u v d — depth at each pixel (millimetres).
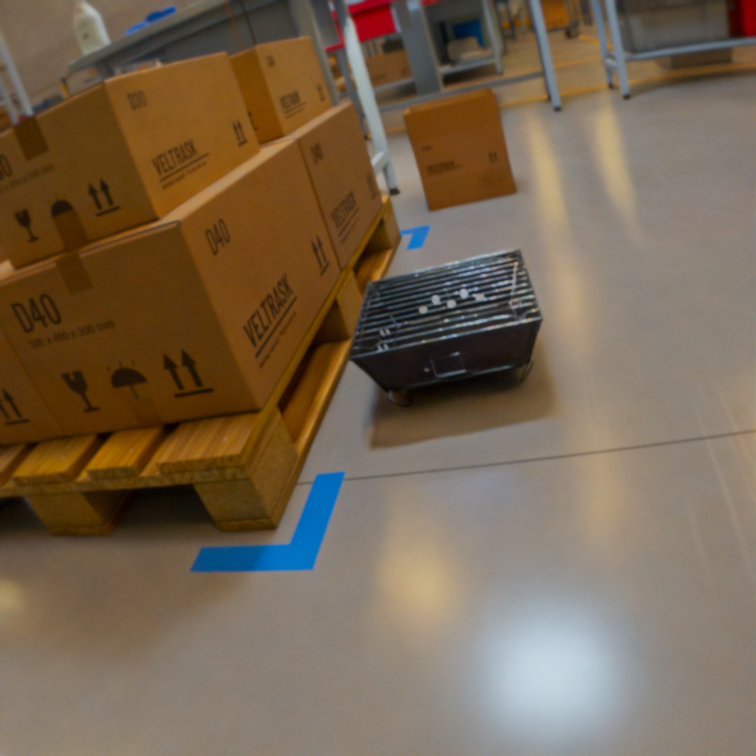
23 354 915
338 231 1315
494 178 1951
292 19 1684
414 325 1228
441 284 1204
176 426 976
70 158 751
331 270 1244
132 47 1741
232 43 1748
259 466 864
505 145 1888
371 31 2990
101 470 888
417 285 1143
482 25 7894
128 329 849
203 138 913
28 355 914
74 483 920
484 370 1004
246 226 916
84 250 793
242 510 875
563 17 8251
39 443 1073
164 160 806
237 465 826
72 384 930
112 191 770
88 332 865
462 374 1011
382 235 1719
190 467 845
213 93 954
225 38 1741
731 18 2917
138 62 1966
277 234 1019
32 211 805
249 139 1067
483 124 1859
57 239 825
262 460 875
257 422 877
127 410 938
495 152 1904
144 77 770
